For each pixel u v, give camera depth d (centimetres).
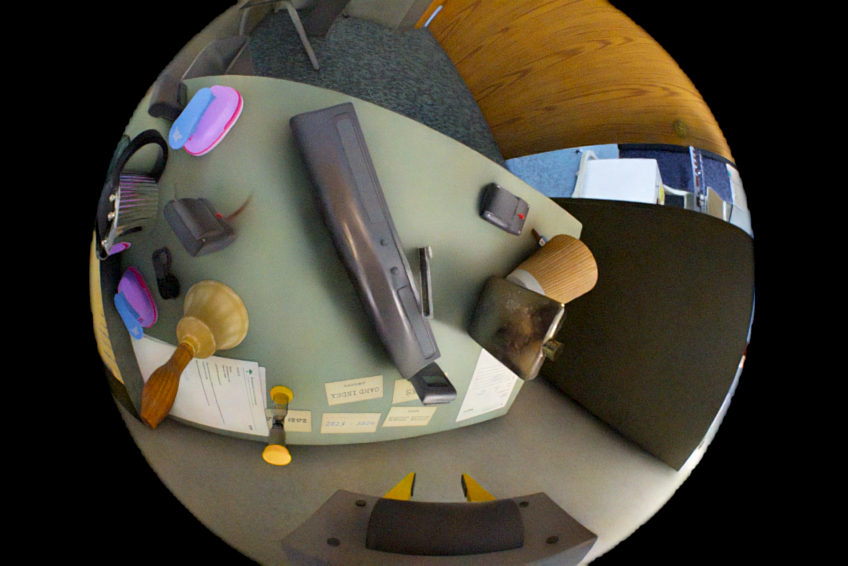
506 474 31.0
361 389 27.4
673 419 25.3
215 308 15.5
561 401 59.1
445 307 29.2
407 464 30.8
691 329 29.0
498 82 76.7
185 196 13.4
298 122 13.2
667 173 120.9
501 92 80.1
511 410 51.9
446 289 28.5
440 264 27.1
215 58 29.4
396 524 5.8
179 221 9.3
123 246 7.3
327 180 15.2
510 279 30.5
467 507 6.9
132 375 9.7
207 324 13.7
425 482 27.7
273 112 15.1
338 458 28.1
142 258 11.8
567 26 32.3
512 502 6.8
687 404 23.0
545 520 5.8
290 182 18.0
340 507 7.7
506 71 68.9
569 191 145.2
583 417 50.9
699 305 27.7
